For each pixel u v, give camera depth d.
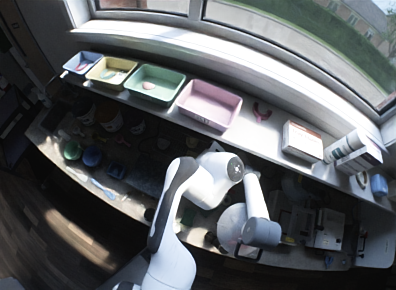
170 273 0.240
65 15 0.445
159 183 0.703
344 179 0.457
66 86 0.986
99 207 1.438
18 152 0.918
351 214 0.783
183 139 0.928
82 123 0.898
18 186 1.279
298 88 0.437
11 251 0.822
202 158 0.489
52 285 0.840
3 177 1.247
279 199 0.712
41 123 0.857
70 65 0.539
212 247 0.671
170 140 0.916
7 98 0.757
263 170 0.891
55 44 0.675
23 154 0.930
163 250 0.264
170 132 0.940
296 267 0.623
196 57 0.513
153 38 0.475
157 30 0.508
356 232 0.556
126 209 0.709
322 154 0.438
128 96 0.516
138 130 0.866
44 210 1.260
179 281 0.234
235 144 0.481
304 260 0.642
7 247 0.819
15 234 0.968
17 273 0.702
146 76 0.564
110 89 0.524
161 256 0.258
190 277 0.253
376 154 0.328
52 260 1.005
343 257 0.628
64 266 1.019
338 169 0.473
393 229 0.412
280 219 0.662
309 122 0.557
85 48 0.651
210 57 0.468
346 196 0.851
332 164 0.482
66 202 1.379
